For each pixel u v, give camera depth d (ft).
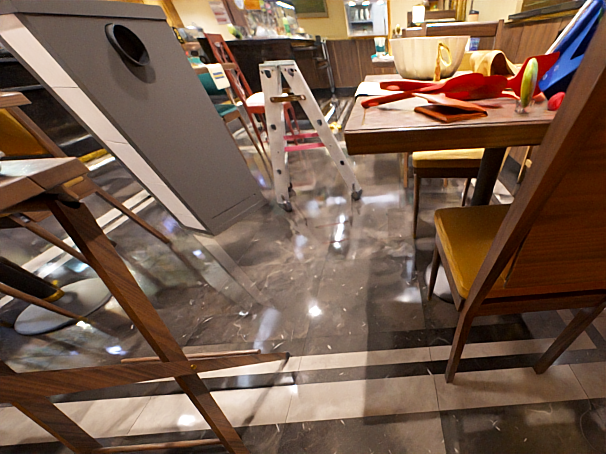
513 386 2.652
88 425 2.505
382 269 4.090
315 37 16.035
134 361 2.302
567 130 0.640
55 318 3.442
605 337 3.045
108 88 3.162
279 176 5.060
